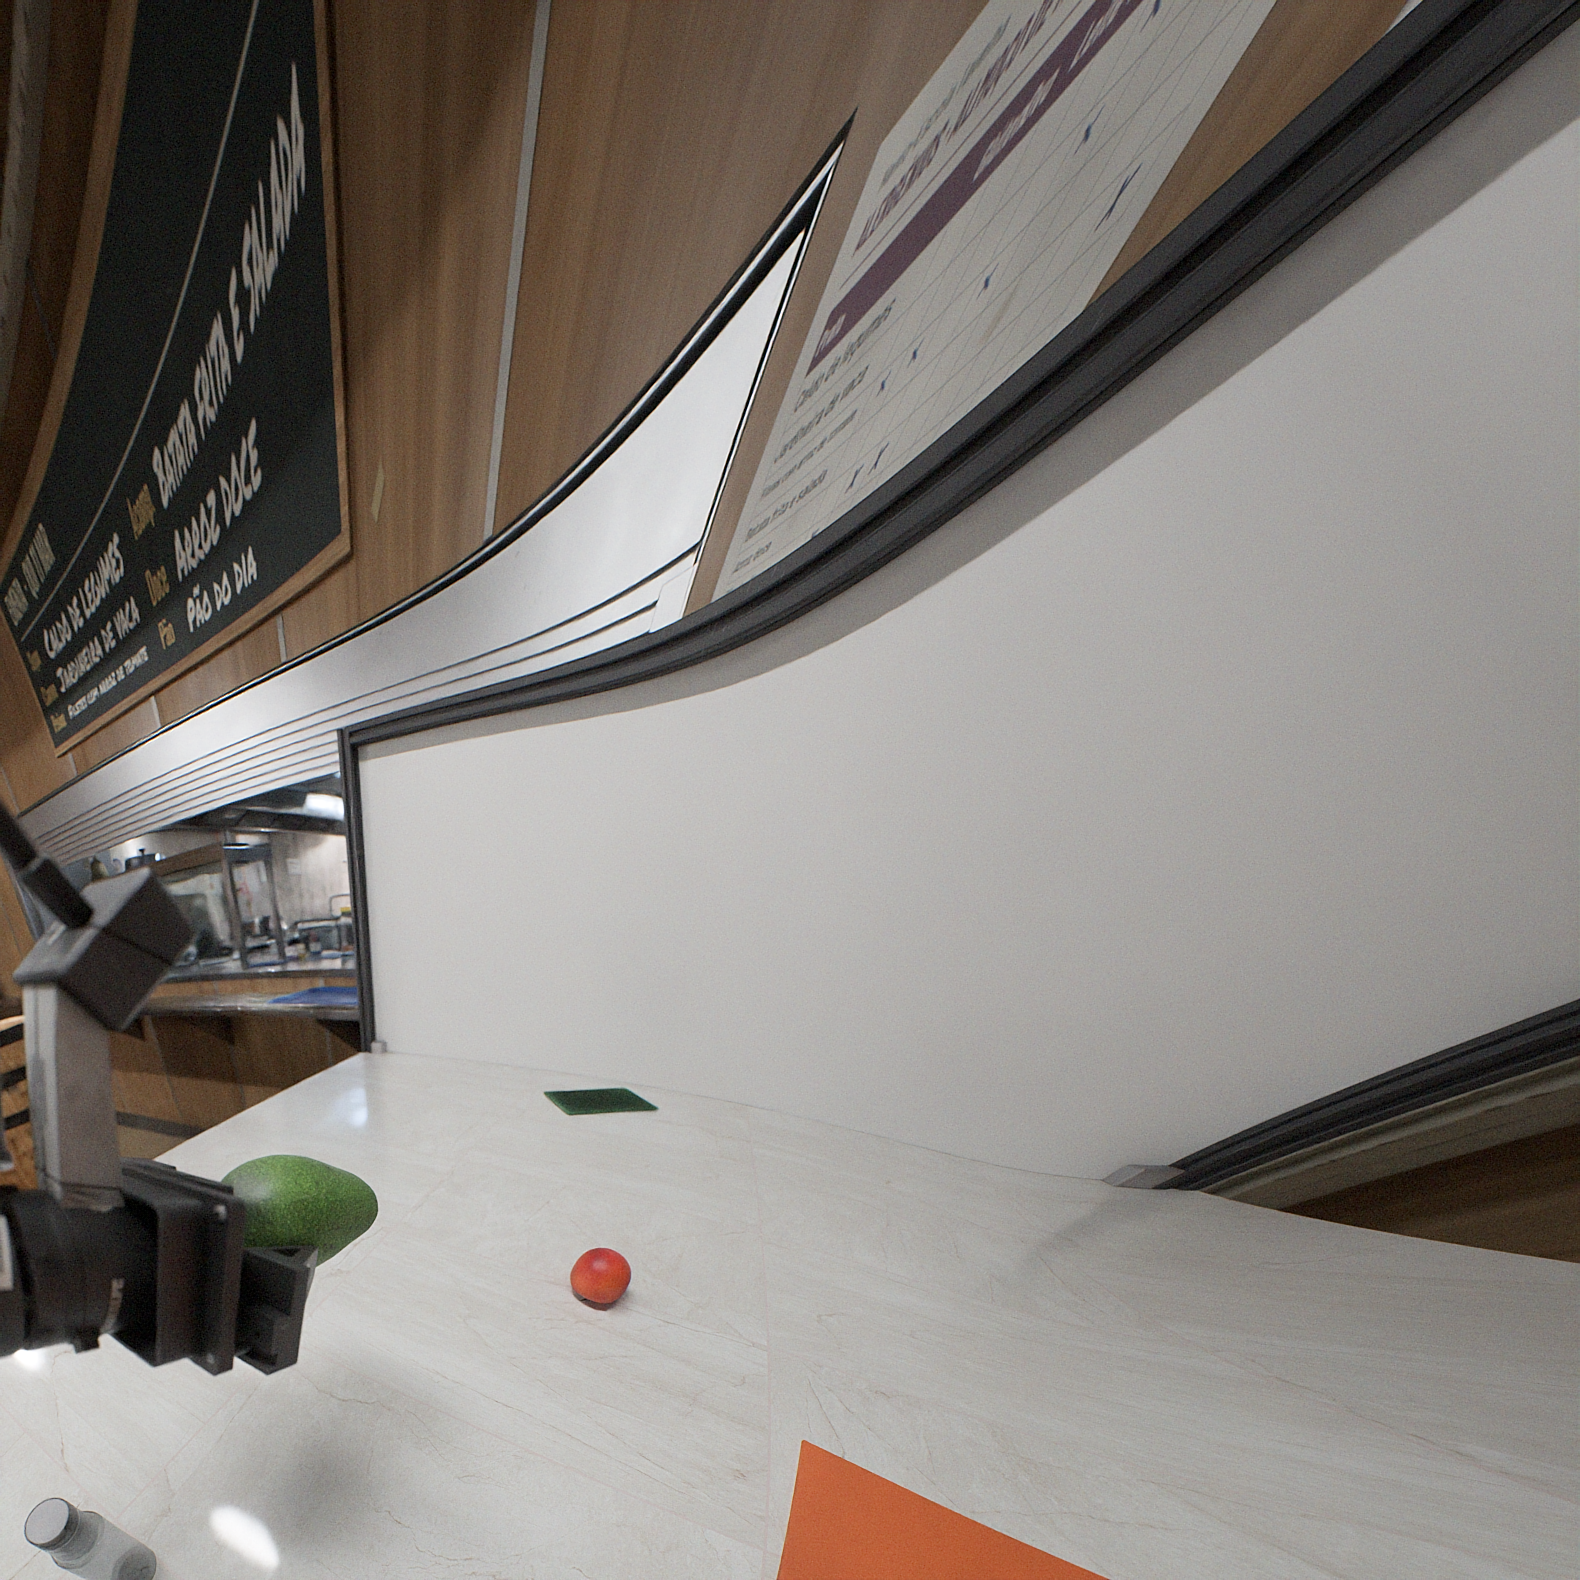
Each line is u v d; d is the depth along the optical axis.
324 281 0.695
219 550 0.885
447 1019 0.996
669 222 0.580
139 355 0.827
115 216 0.787
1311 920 0.422
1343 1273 0.387
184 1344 0.162
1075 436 0.370
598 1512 0.290
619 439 0.634
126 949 0.110
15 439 1.000
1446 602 0.368
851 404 0.563
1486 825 0.396
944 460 0.373
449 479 0.706
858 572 0.401
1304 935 0.426
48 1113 0.126
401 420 0.708
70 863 1.840
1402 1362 0.317
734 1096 0.793
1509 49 0.323
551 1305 0.434
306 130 0.670
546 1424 0.342
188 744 1.219
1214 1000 0.452
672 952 0.702
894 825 0.469
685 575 0.646
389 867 0.837
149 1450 0.345
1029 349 0.531
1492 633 0.370
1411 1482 0.257
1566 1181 0.646
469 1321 0.426
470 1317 0.430
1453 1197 0.675
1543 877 0.402
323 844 4.834
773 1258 0.464
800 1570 0.243
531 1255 0.492
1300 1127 0.468
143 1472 0.331
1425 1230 0.674
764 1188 0.570
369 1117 0.805
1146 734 0.400
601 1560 0.267
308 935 4.365
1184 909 0.432
